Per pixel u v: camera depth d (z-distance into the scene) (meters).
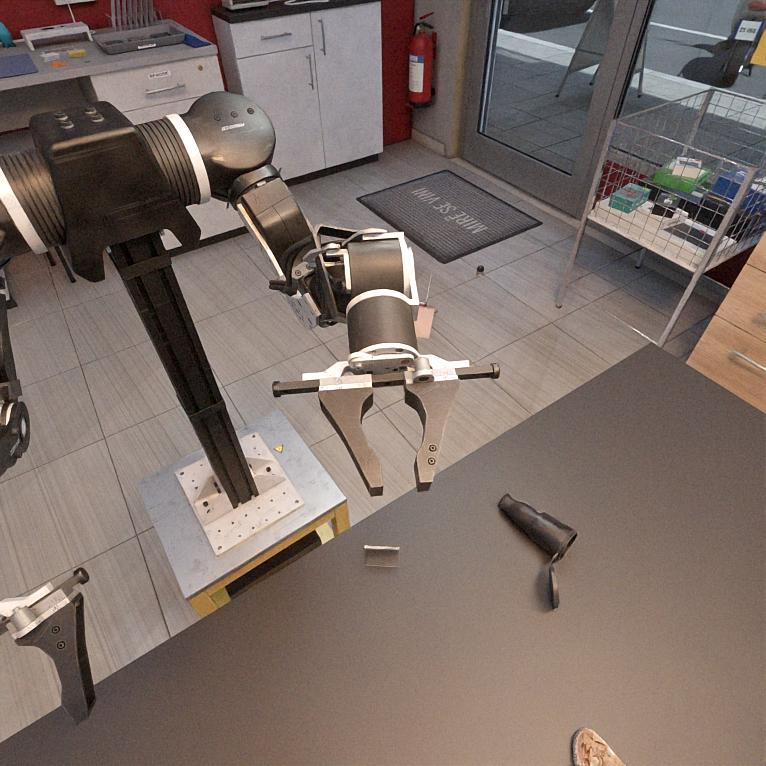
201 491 1.034
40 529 1.548
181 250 2.613
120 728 0.601
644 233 1.783
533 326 2.168
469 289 2.364
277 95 2.708
